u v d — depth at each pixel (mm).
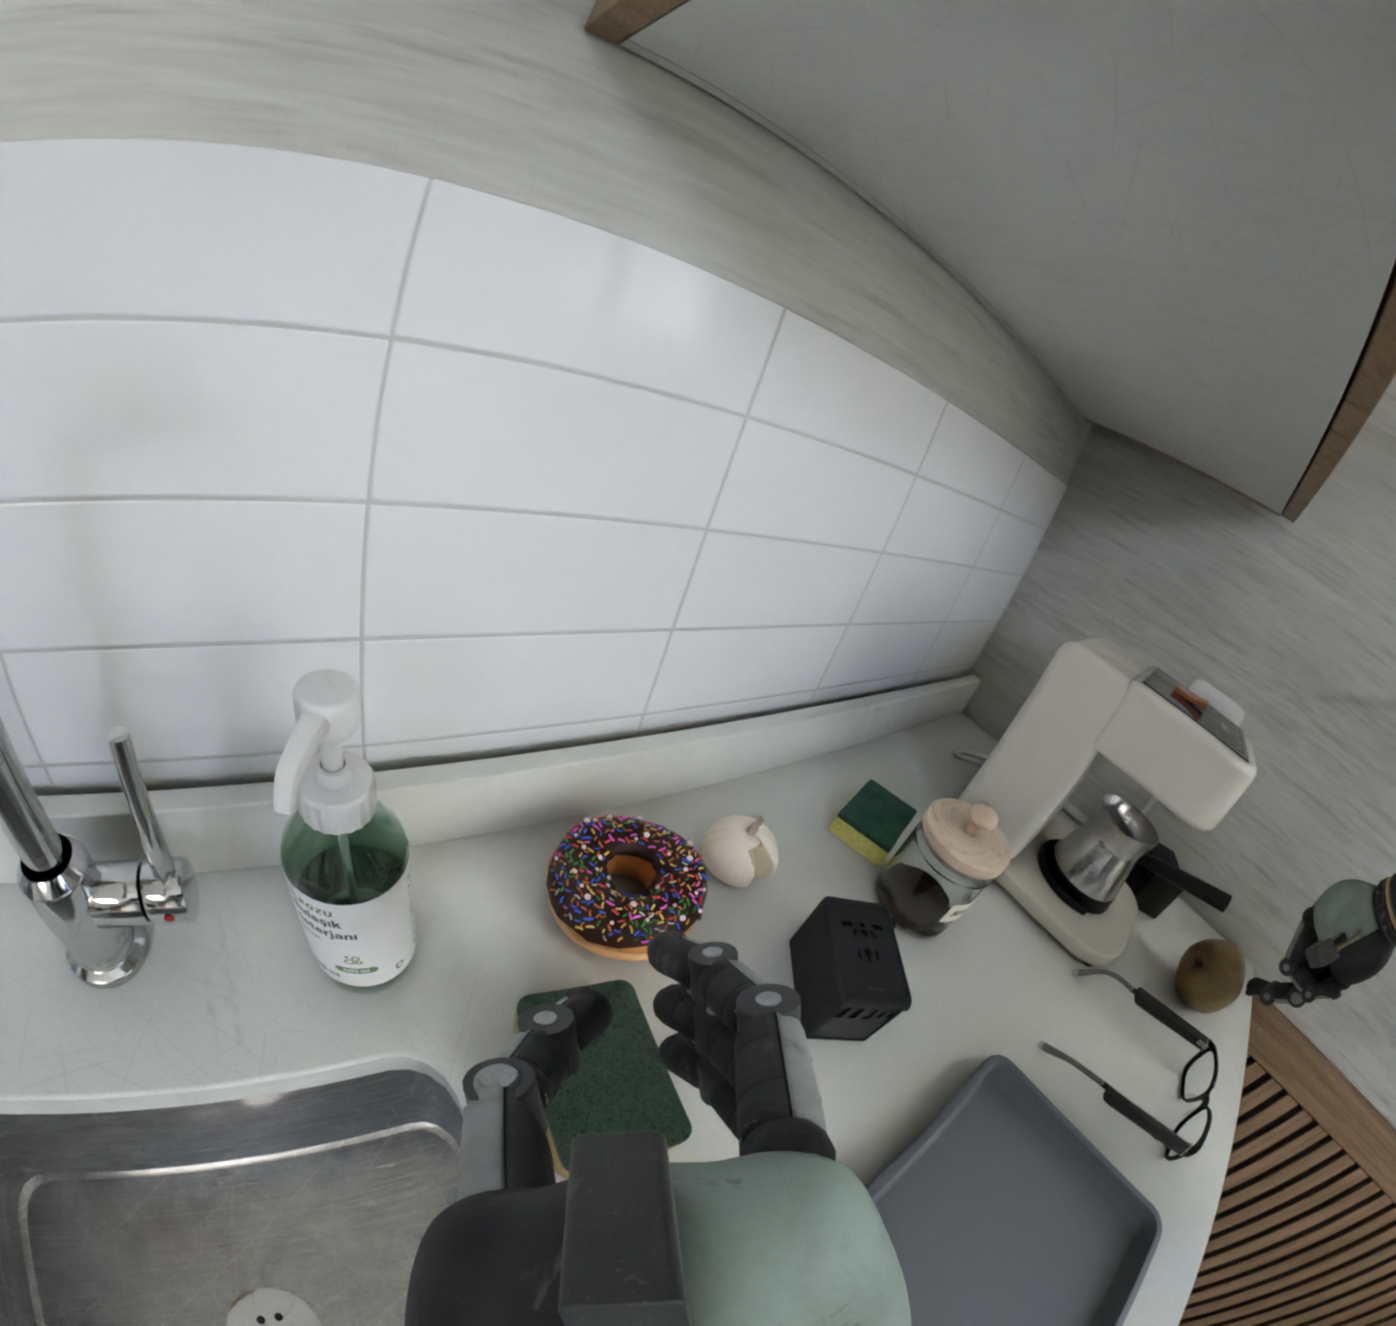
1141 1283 118
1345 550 366
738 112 207
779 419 328
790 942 349
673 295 247
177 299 130
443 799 314
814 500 386
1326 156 54
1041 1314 122
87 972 144
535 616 311
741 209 242
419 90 139
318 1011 206
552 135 178
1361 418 149
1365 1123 206
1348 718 365
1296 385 175
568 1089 201
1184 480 526
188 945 196
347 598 240
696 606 379
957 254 294
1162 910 455
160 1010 159
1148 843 415
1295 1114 296
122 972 158
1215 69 57
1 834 139
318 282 160
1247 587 471
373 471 217
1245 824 462
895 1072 274
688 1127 199
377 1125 256
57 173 71
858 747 610
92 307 108
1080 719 401
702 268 253
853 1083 263
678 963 161
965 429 442
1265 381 198
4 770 105
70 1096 96
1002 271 286
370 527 230
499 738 345
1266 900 423
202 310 138
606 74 169
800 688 517
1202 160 93
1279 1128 306
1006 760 456
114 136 81
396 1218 213
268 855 257
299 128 124
